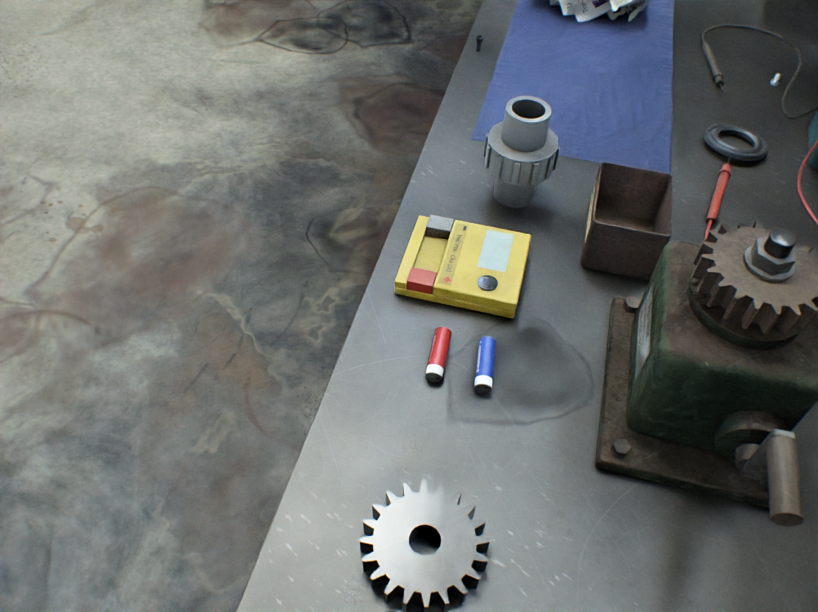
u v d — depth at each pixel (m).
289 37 2.611
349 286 1.817
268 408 1.576
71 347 1.671
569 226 0.702
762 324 0.440
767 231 0.472
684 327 0.467
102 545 1.365
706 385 0.464
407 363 0.590
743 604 0.467
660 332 0.476
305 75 2.447
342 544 0.489
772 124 0.826
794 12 1.012
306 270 1.850
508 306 0.611
